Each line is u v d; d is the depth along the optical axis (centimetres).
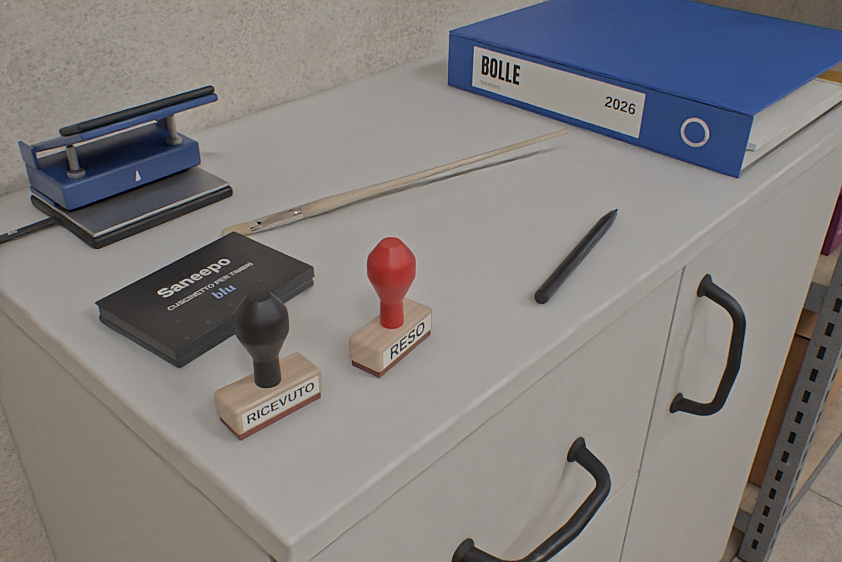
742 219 65.3
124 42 66.5
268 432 41.7
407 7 88.7
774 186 68.2
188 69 71.8
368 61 87.5
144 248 56.8
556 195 64.3
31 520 77.8
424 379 45.3
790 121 75.2
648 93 69.7
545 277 54.3
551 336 48.8
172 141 62.5
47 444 64.1
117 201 60.1
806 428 114.2
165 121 65.5
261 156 69.9
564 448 59.0
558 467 59.5
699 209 62.6
